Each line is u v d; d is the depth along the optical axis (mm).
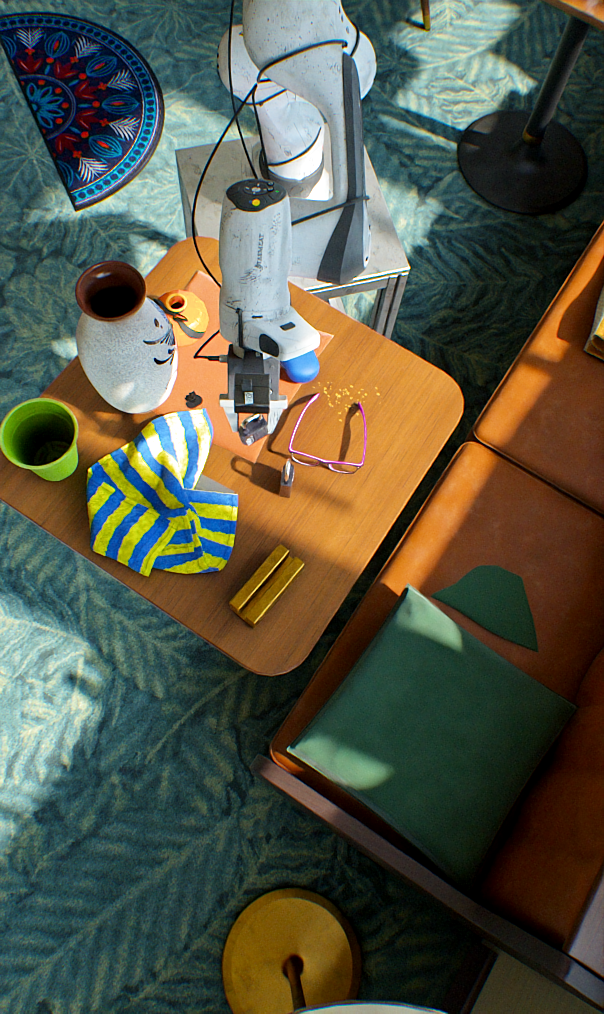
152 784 1839
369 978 1721
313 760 1384
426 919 1767
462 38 2726
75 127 2502
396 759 1343
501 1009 1460
